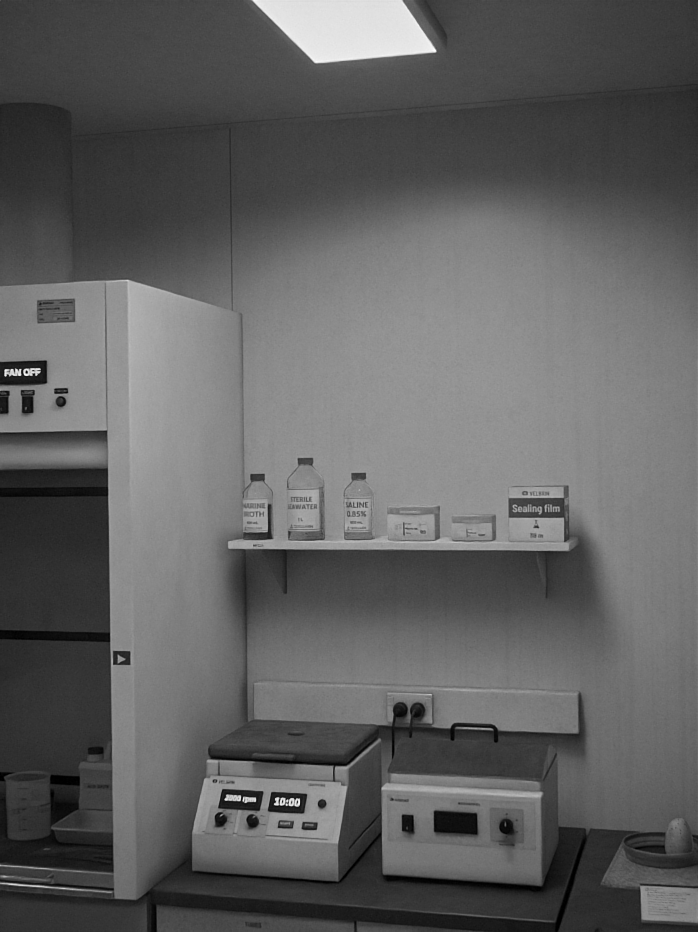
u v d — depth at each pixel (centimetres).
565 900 280.9
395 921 271.7
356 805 302.5
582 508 328.3
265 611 350.2
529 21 267.9
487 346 334.2
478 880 283.8
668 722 323.2
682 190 321.4
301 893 282.0
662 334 322.9
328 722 328.4
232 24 267.4
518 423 332.3
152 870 290.2
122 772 282.8
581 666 328.7
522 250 331.7
